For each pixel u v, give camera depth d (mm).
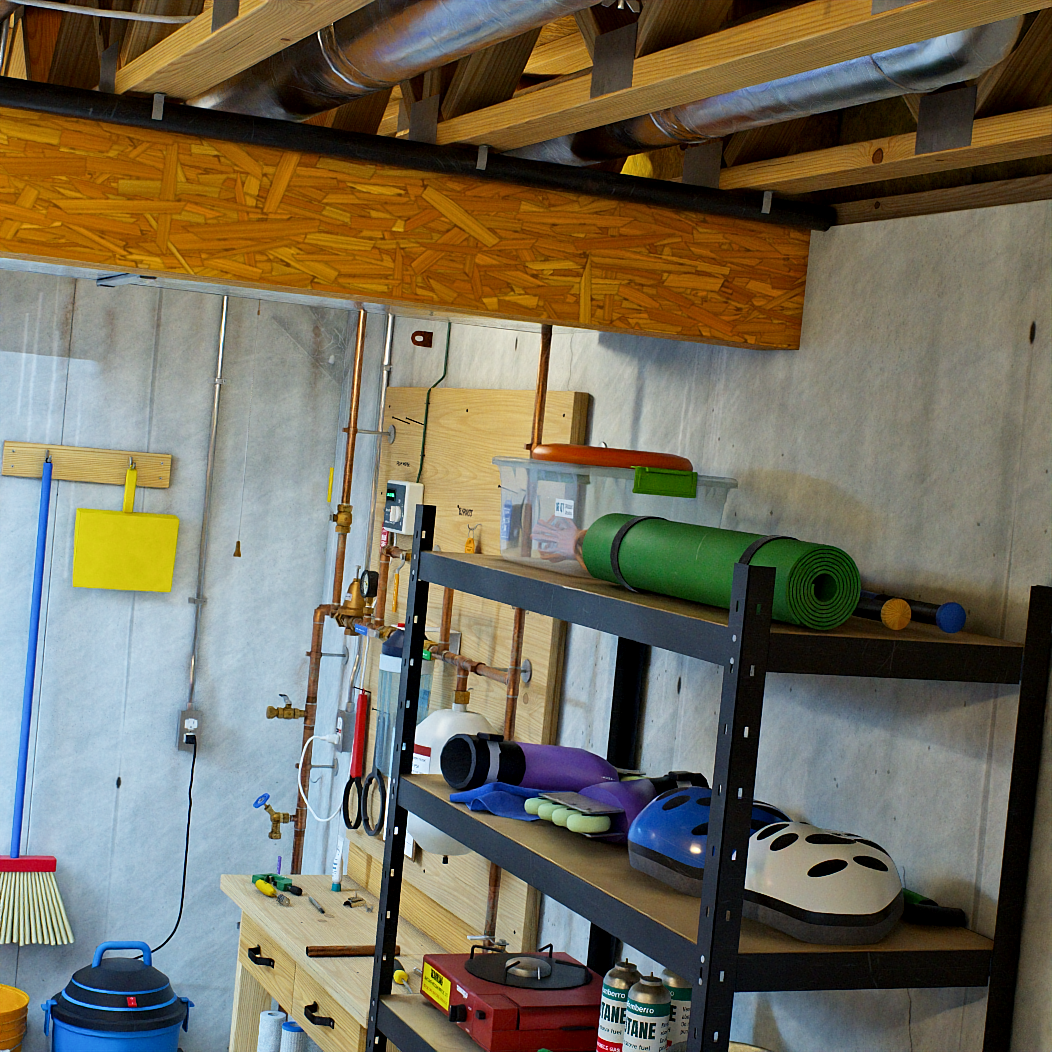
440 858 4480
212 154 2871
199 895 5478
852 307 3133
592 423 3993
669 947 2548
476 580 3244
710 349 3557
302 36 2263
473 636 4394
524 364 4337
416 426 4831
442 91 3029
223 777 5481
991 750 2727
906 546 2949
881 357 3047
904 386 2984
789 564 2487
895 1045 2884
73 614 5288
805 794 3157
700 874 2755
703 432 3558
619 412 3882
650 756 3657
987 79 2563
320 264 2946
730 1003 2460
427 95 3074
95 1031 5040
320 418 5515
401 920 4699
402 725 3510
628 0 1970
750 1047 3062
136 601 5351
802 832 2596
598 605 2814
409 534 4742
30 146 2771
